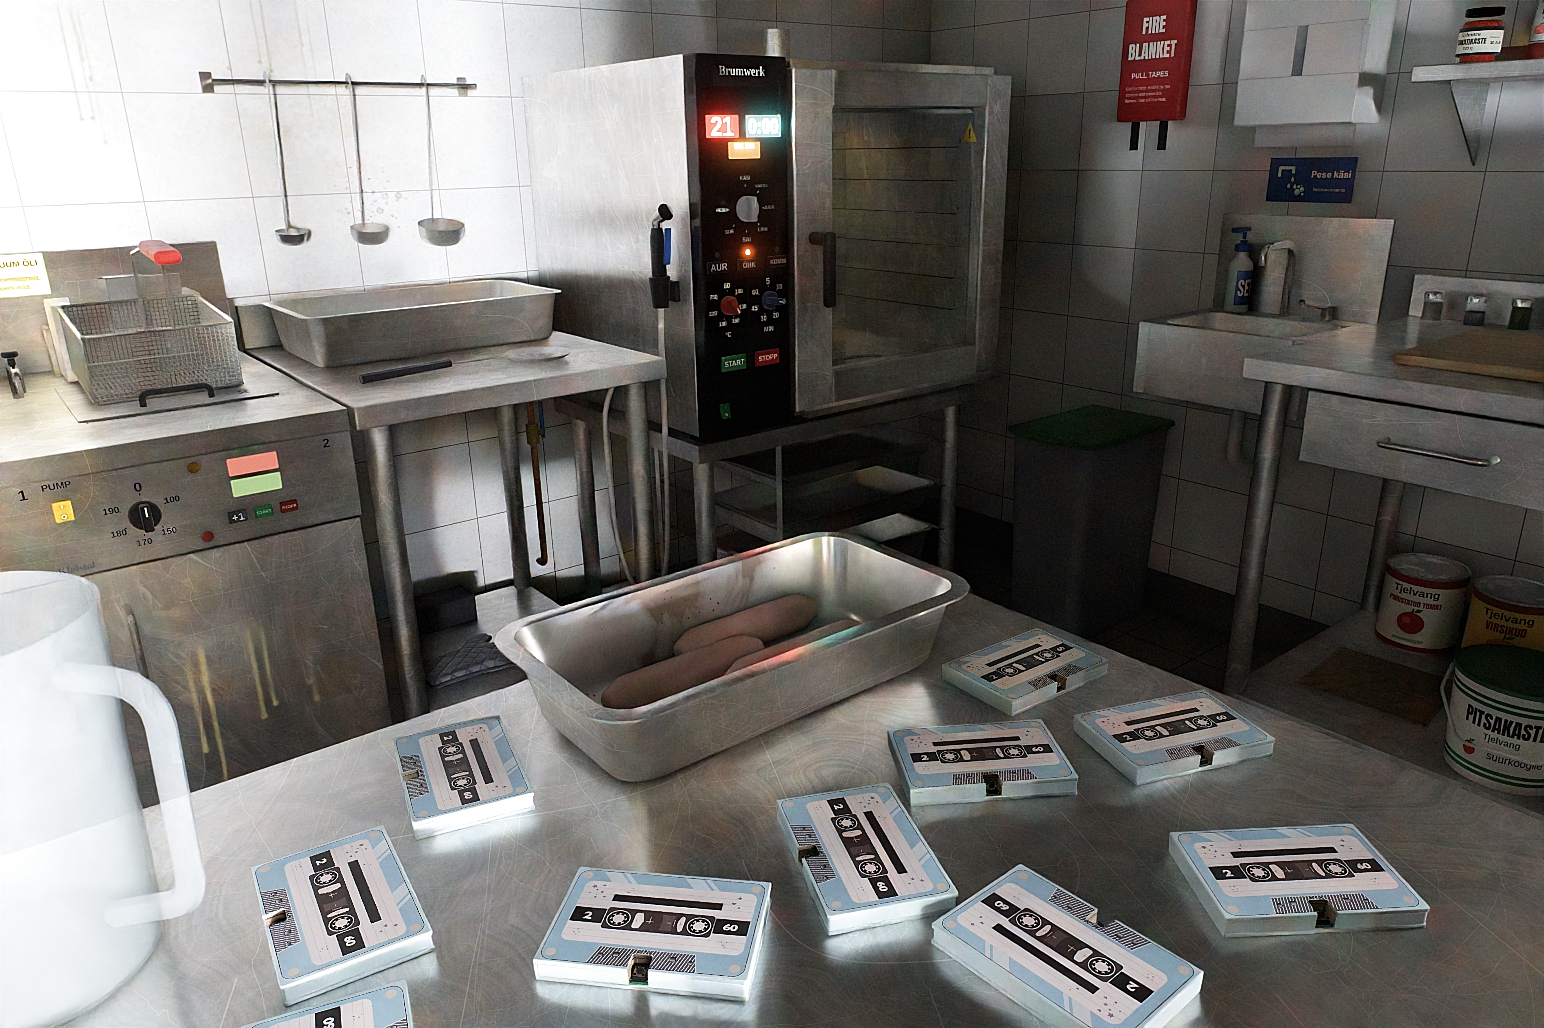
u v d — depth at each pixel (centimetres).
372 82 221.2
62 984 51.1
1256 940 52.3
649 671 73.3
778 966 51.2
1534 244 213.2
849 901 53.7
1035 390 319.9
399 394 175.6
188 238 213.8
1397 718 200.9
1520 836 59.6
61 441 150.5
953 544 279.9
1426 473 172.3
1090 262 295.2
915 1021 47.9
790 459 269.0
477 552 270.8
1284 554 269.0
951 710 74.1
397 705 213.4
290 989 49.3
